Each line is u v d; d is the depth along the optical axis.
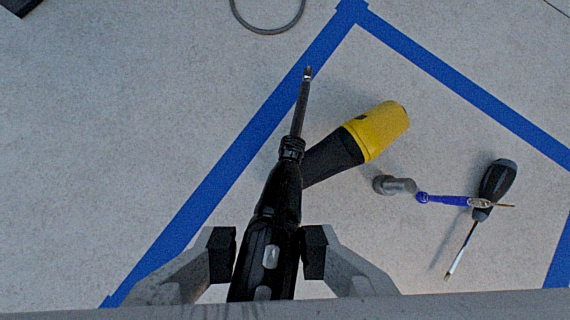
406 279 0.305
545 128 0.366
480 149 0.348
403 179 0.262
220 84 0.324
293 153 0.118
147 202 0.289
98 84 0.308
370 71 0.352
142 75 0.315
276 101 0.328
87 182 0.286
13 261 0.264
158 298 0.061
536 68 0.384
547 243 0.333
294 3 0.358
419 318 0.051
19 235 0.269
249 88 0.328
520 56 0.384
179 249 0.283
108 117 0.302
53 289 0.264
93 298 0.266
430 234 0.318
